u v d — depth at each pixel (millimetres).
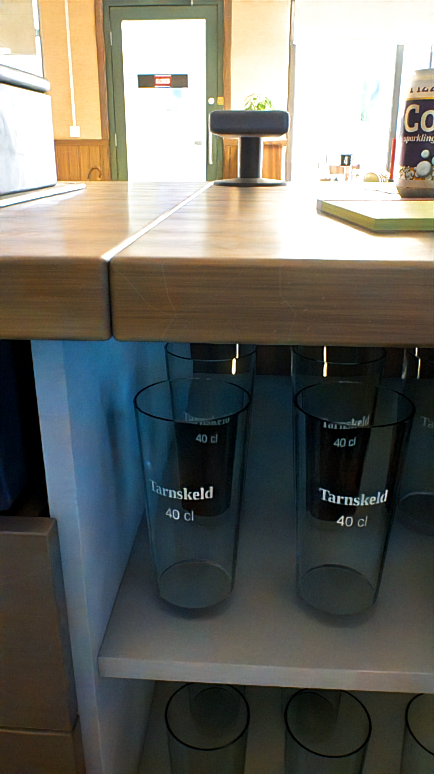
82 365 370
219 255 275
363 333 276
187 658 421
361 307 272
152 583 494
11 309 283
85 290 278
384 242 316
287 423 784
